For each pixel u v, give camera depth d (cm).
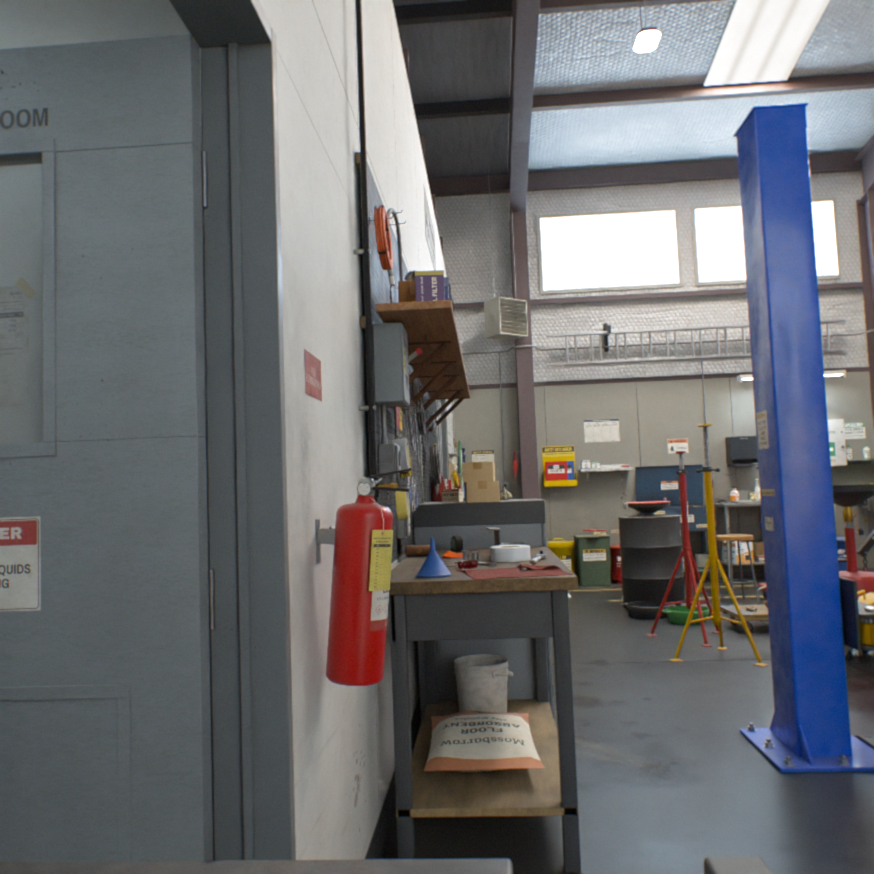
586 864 242.4
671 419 960.6
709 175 974.7
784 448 332.2
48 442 142.4
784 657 334.8
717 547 940.0
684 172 977.0
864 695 416.1
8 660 140.5
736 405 956.4
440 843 260.6
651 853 248.0
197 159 146.9
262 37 148.8
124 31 181.3
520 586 242.5
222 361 147.2
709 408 958.4
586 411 968.2
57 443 142.6
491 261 998.1
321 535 175.1
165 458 141.0
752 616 592.2
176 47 146.2
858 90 853.7
